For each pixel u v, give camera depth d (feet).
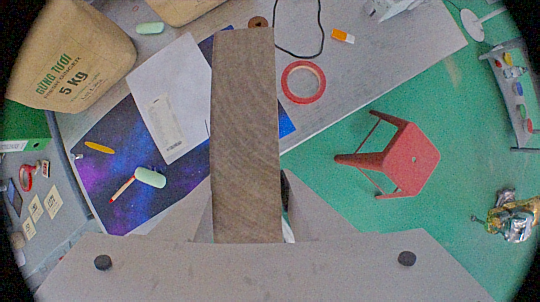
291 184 0.544
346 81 1.957
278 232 0.488
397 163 3.343
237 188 0.496
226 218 0.492
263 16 1.905
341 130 4.772
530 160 4.966
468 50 4.693
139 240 0.231
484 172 4.919
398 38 1.936
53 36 0.905
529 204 3.711
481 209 4.988
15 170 1.924
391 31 1.931
